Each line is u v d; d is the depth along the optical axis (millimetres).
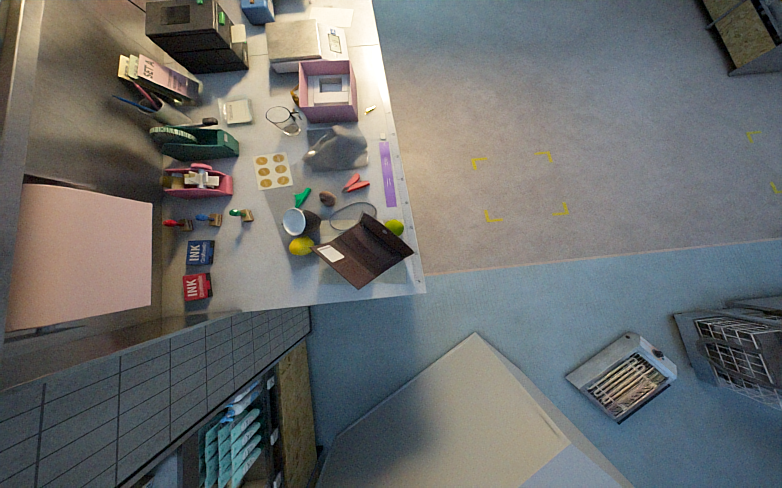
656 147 1588
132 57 579
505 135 1611
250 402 866
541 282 1434
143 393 525
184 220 596
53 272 330
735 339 1125
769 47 1489
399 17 1793
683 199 1522
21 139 279
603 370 1235
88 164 486
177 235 609
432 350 1368
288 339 1131
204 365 681
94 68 526
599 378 1337
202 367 673
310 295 580
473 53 1731
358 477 914
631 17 1780
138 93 613
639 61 1710
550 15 1787
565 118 1631
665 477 1249
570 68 1703
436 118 1637
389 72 1706
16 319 302
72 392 422
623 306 1406
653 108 1641
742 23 1579
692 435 1283
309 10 734
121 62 575
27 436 367
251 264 594
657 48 1729
